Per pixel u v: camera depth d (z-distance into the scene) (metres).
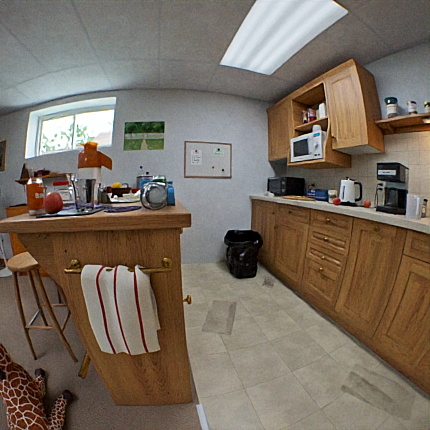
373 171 1.268
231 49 1.272
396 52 0.648
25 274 1.619
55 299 1.354
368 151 1.216
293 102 1.855
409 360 0.471
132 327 0.436
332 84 1.224
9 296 1.141
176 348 0.580
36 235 0.440
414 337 0.496
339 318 1.151
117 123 1.979
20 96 1.212
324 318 1.275
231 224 2.571
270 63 1.435
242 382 0.798
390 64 0.766
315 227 1.412
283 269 1.872
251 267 2.070
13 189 1.694
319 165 1.695
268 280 2.036
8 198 1.684
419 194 0.847
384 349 0.700
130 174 2.142
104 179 2.069
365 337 0.876
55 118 1.920
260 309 1.506
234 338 1.170
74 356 0.773
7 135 1.501
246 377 0.831
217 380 0.818
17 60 0.668
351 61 0.919
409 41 0.451
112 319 0.438
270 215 2.124
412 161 0.869
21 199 1.762
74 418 0.414
